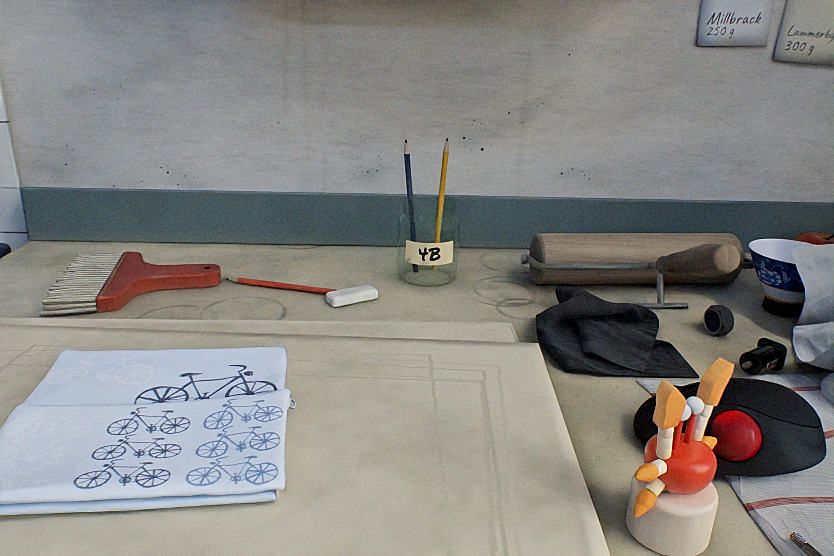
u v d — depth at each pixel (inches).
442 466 16.84
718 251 23.49
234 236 35.21
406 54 33.86
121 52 33.47
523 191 36.56
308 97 34.49
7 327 23.61
